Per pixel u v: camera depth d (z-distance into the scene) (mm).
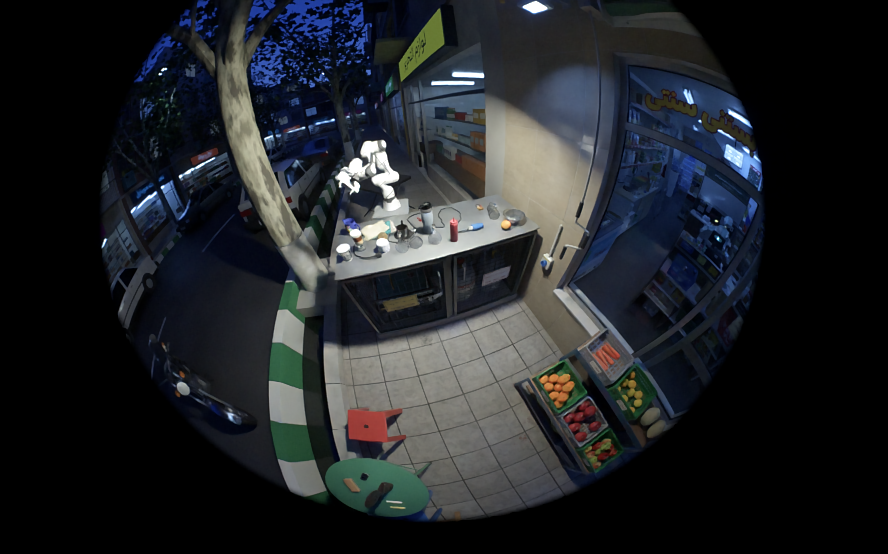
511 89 1310
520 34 906
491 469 406
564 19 533
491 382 1214
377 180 1749
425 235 1459
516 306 1897
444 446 694
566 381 738
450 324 1815
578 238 1117
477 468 442
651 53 240
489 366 1360
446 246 1334
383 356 1520
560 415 547
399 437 713
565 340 1270
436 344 1626
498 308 1914
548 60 846
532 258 1685
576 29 521
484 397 1093
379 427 671
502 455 529
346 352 1535
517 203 1749
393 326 1736
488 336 1641
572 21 500
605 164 798
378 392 1179
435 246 1343
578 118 864
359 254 1321
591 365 675
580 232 1092
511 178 1740
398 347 1611
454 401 1094
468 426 858
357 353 1535
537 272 1640
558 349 1347
